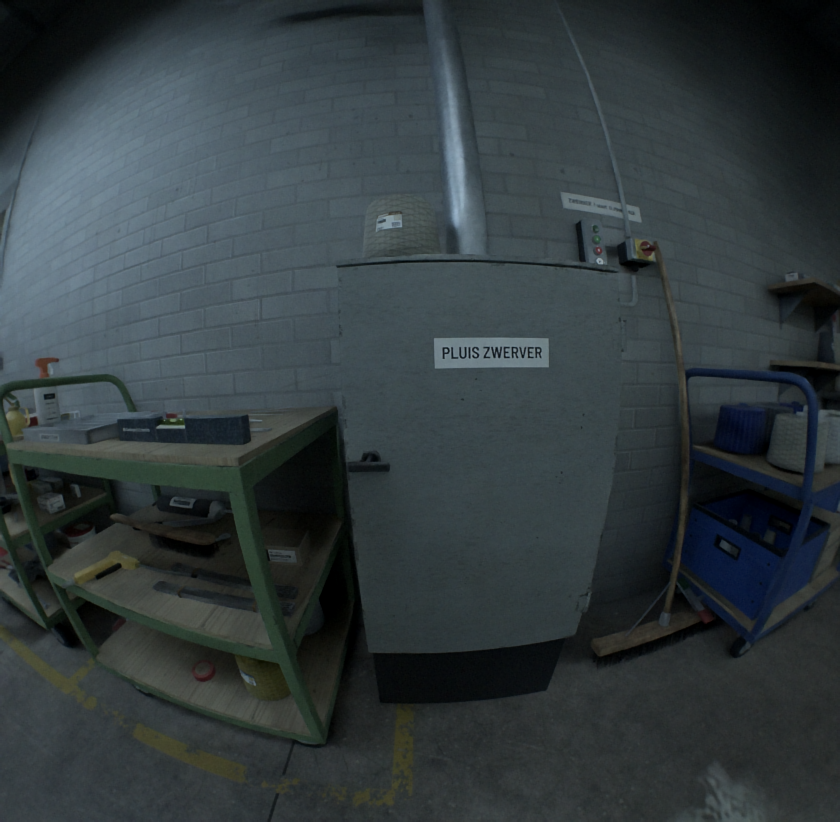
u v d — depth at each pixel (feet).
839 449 1.231
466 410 1.635
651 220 2.435
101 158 2.431
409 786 1.336
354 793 1.263
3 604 1.824
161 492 3.103
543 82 2.214
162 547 2.010
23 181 2.410
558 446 1.647
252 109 2.377
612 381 1.579
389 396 1.638
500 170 2.457
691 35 1.655
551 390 1.602
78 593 1.330
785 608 1.385
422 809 1.139
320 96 2.351
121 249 2.662
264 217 2.603
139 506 3.160
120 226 2.614
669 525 2.951
